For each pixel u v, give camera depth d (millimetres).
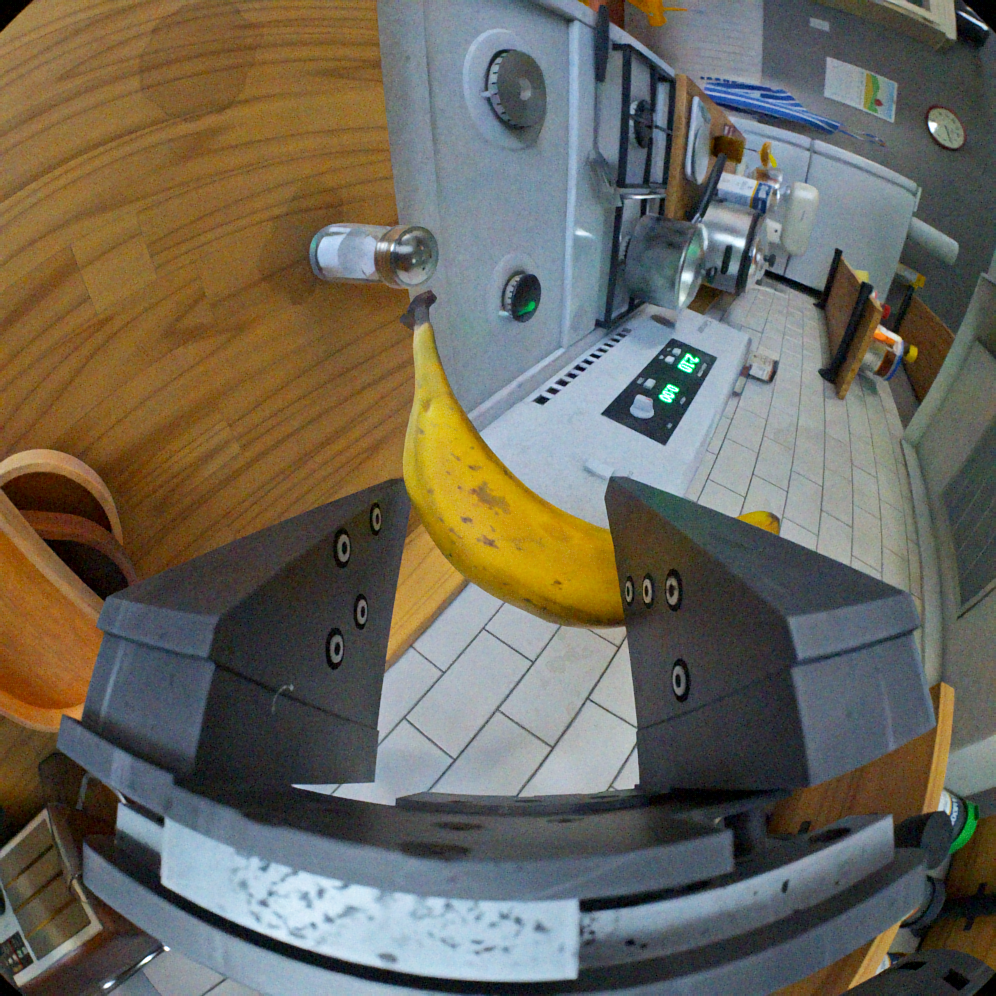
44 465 113
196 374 189
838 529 469
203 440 212
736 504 511
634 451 481
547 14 220
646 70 395
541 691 362
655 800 59
